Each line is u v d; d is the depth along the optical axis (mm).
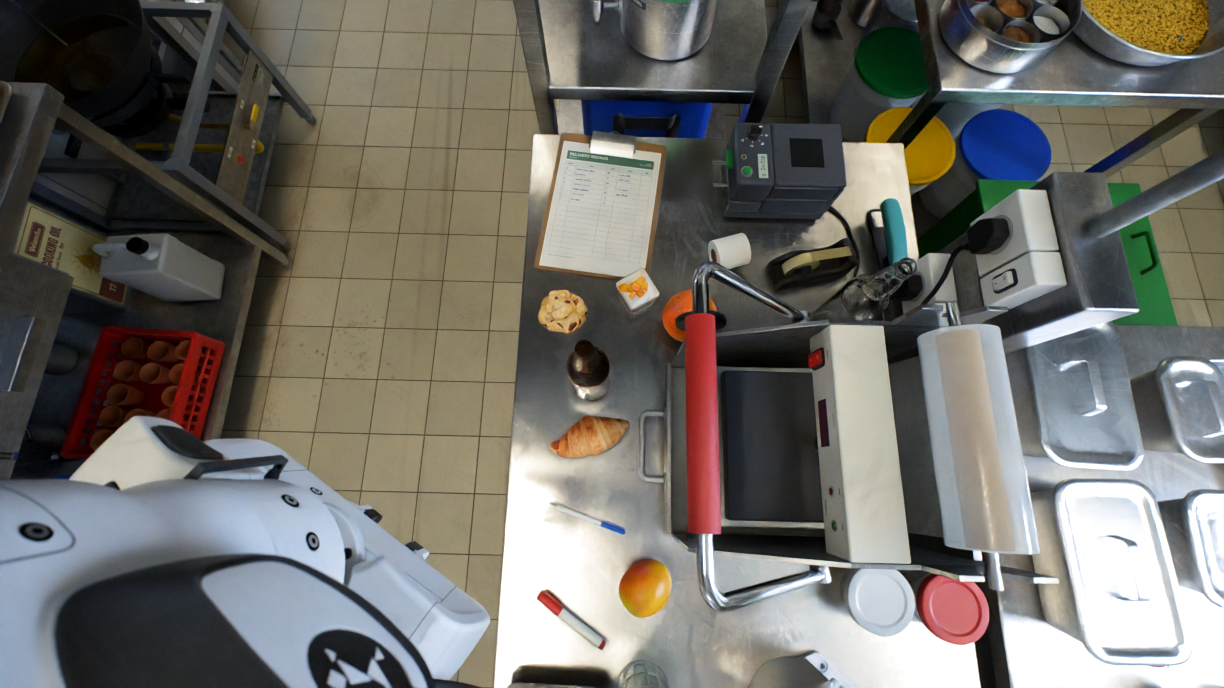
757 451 698
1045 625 795
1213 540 735
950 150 1478
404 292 1845
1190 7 1083
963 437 519
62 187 1689
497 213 1930
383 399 1744
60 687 92
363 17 2163
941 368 531
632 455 857
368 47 2123
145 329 1469
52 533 116
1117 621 707
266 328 1806
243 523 174
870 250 958
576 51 997
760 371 728
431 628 241
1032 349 804
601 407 878
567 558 815
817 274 903
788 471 691
